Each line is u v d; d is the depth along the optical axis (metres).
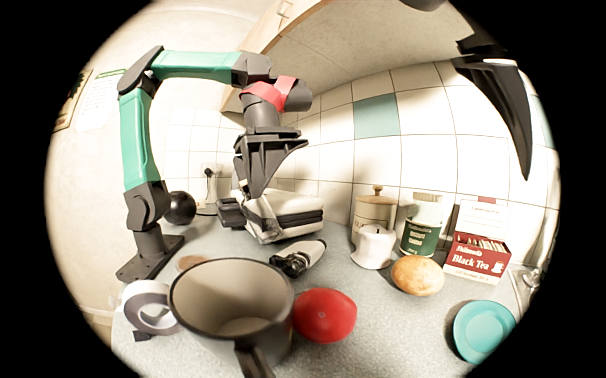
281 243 0.339
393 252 0.282
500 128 0.110
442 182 0.262
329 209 0.548
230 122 0.735
